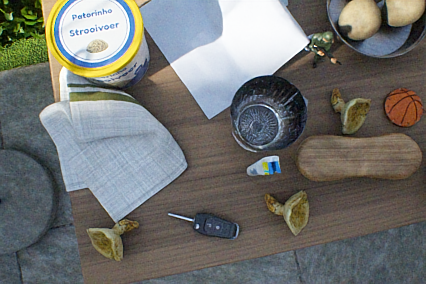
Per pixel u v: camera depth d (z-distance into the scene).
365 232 0.526
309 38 0.504
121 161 0.524
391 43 0.545
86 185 0.525
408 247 1.235
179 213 0.525
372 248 1.234
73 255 1.218
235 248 0.521
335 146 0.490
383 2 0.552
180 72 0.545
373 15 0.491
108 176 0.524
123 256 0.517
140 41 0.440
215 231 0.511
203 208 0.526
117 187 0.524
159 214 0.525
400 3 0.499
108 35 0.440
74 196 0.526
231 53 0.551
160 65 0.549
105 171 0.524
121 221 0.510
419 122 0.544
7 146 1.257
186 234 0.522
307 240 0.523
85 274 0.514
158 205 0.526
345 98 0.547
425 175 0.536
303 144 0.493
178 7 0.551
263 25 0.499
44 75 1.287
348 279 1.221
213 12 0.545
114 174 0.524
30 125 1.266
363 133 0.541
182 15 0.550
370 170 0.488
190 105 0.543
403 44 0.544
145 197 0.524
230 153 0.536
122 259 0.517
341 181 0.533
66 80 0.500
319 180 0.490
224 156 0.535
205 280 1.215
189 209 0.526
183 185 0.530
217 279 1.216
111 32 0.441
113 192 0.524
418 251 1.234
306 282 1.219
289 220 0.477
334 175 0.487
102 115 0.501
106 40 0.440
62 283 1.208
